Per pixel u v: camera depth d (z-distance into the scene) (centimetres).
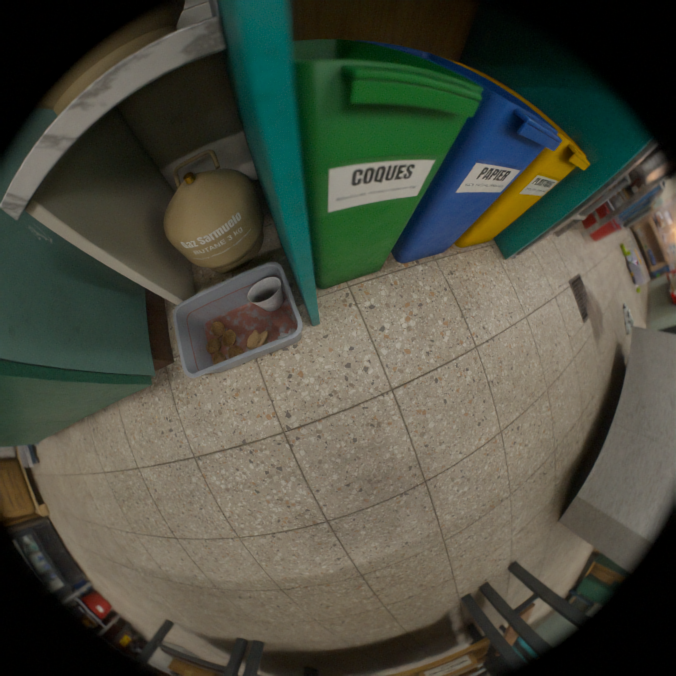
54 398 13.7
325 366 46.3
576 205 21.5
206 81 17.5
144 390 43.5
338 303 48.8
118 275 29.0
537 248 55.7
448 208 29.5
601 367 48.9
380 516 40.5
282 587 34.5
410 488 42.0
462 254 52.5
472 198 27.4
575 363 48.6
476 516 39.9
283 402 44.7
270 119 6.1
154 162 30.7
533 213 35.3
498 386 46.5
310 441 43.5
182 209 28.9
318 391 45.4
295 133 7.4
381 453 43.4
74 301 16.9
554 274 54.3
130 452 39.9
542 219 33.5
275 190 11.0
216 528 37.9
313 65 5.9
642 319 61.0
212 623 24.6
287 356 46.4
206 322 46.6
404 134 13.6
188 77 14.1
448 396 45.9
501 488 41.4
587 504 21.9
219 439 42.7
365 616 31.5
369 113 10.9
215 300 40.7
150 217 30.8
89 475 35.5
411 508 40.9
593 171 11.8
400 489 41.9
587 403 45.9
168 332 46.1
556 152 13.0
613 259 65.7
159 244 34.1
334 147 14.0
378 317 48.5
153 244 31.7
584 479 39.6
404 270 50.7
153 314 41.2
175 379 44.5
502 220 39.1
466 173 20.6
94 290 21.8
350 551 38.3
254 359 46.1
